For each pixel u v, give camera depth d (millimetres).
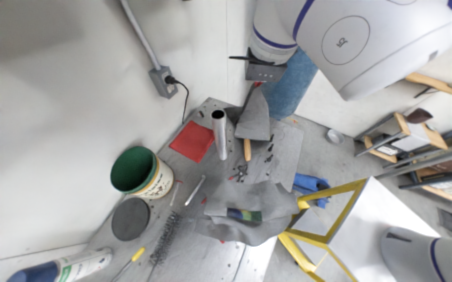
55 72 189
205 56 588
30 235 222
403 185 1181
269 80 308
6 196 178
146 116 434
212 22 516
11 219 190
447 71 716
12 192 184
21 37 142
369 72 96
